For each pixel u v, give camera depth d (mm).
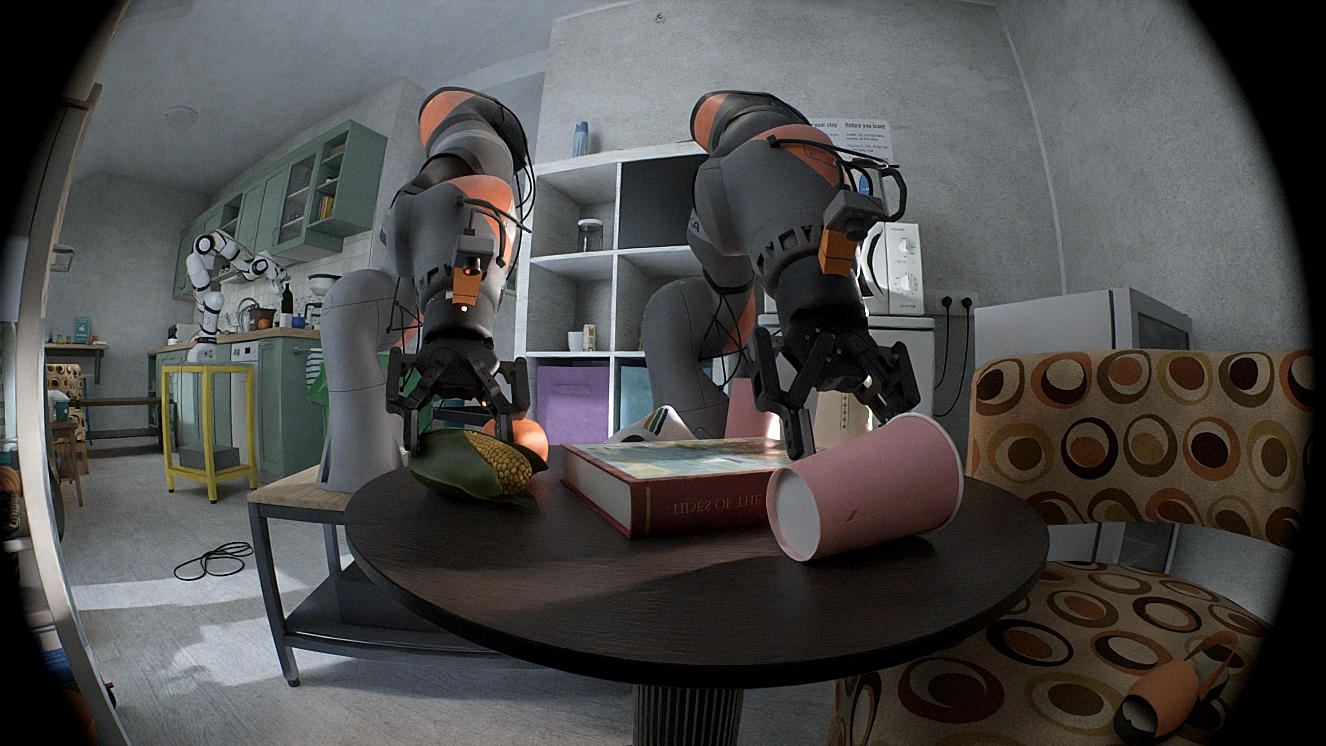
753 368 358
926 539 301
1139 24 551
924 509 270
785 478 297
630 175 1618
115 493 1432
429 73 2557
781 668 165
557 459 640
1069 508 456
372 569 234
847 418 535
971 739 221
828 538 256
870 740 305
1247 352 271
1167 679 143
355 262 2605
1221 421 310
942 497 271
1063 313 732
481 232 488
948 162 1618
